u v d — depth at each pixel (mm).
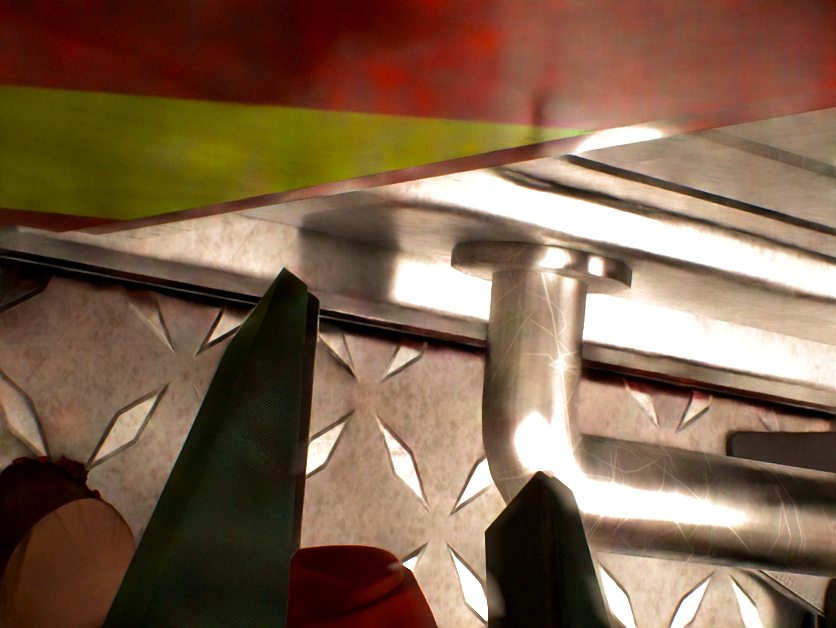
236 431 141
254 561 132
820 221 325
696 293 373
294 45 149
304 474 147
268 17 141
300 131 190
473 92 159
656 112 157
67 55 166
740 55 133
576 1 124
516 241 329
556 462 337
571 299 339
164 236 340
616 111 159
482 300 386
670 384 527
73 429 410
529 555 171
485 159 196
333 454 453
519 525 176
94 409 413
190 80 170
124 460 418
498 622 170
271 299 158
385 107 171
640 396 517
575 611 164
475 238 332
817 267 359
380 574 385
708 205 324
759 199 310
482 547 482
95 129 206
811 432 553
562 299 338
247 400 145
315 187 234
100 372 414
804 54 131
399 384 465
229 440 140
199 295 434
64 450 409
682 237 336
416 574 469
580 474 340
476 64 148
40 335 406
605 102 155
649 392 519
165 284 420
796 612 556
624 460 350
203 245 345
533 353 336
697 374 452
